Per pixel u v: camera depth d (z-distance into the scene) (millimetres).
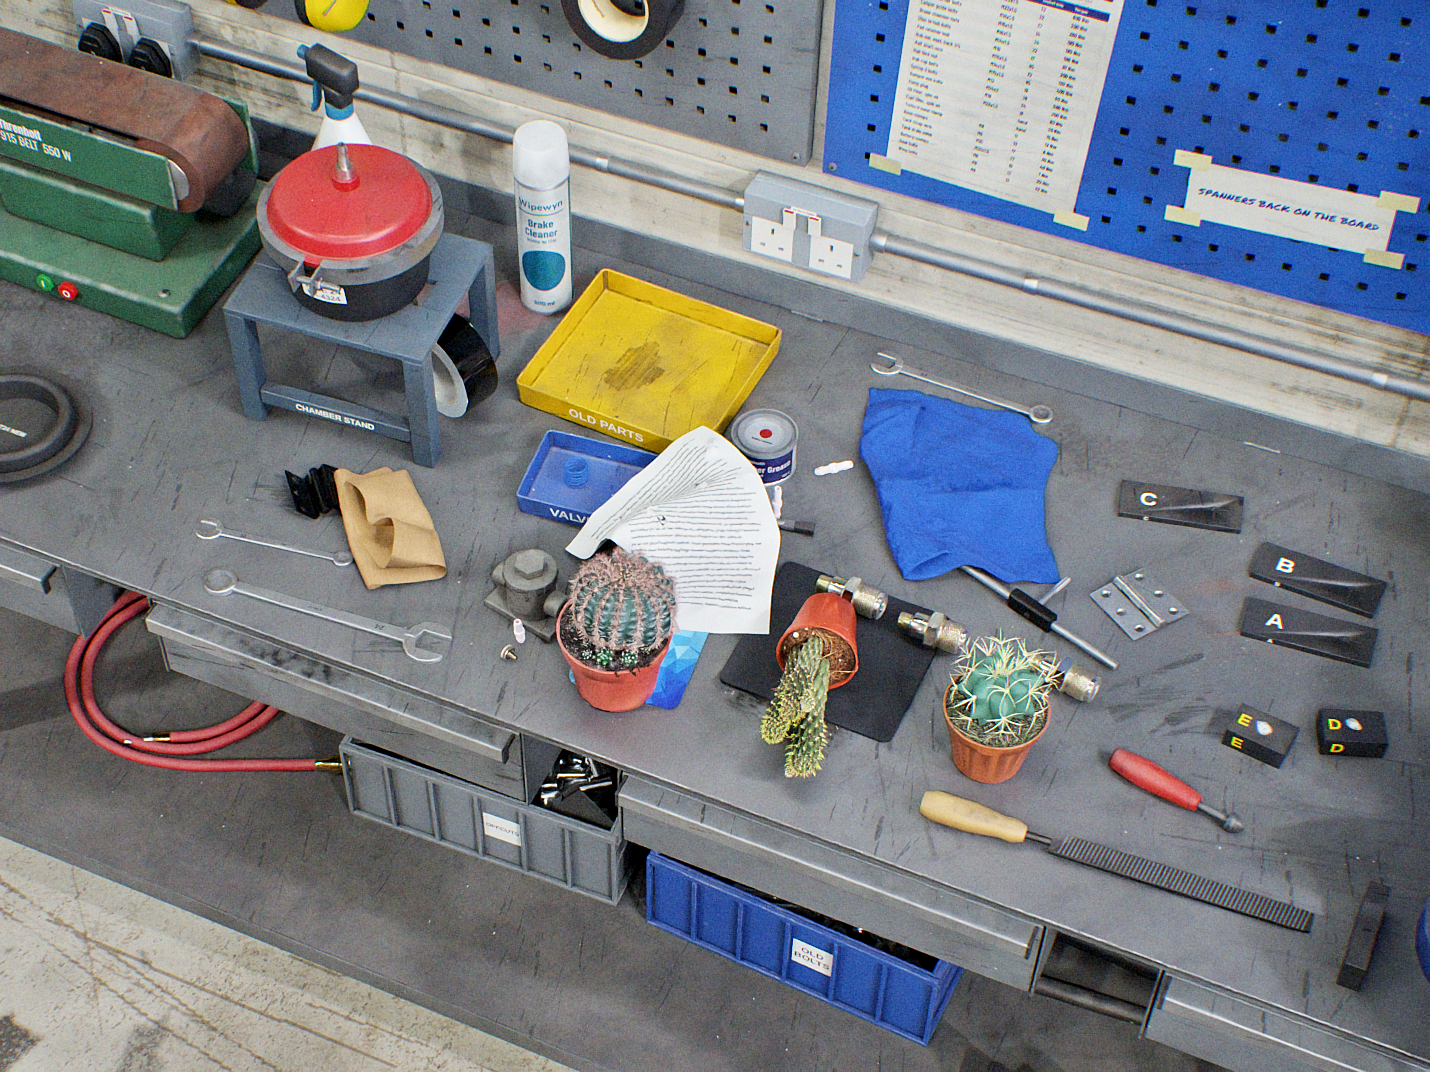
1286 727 2312
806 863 2324
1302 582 2453
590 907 3070
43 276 2753
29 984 3223
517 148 2577
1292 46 2196
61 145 2665
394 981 3009
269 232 2447
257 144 2783
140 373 2701
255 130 2931
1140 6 2233
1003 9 2299
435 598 2474
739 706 2373
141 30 2832
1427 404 2462
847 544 2511
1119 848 2254
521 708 2377
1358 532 2506
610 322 2736
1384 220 2290
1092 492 2552
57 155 2681
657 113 2593
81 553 2525
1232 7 2193
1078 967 2999
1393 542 2496
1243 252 2388
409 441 2578
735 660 2405
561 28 2565
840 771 2318
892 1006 2898
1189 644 2413
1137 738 2338
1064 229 2464
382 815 3143
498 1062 3129
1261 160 2299
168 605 2556
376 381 2686
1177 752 2326
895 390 2649
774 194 2586
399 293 2485
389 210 2429
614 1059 2926
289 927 3060
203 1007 3193
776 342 2672
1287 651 2405
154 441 2631
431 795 3034
